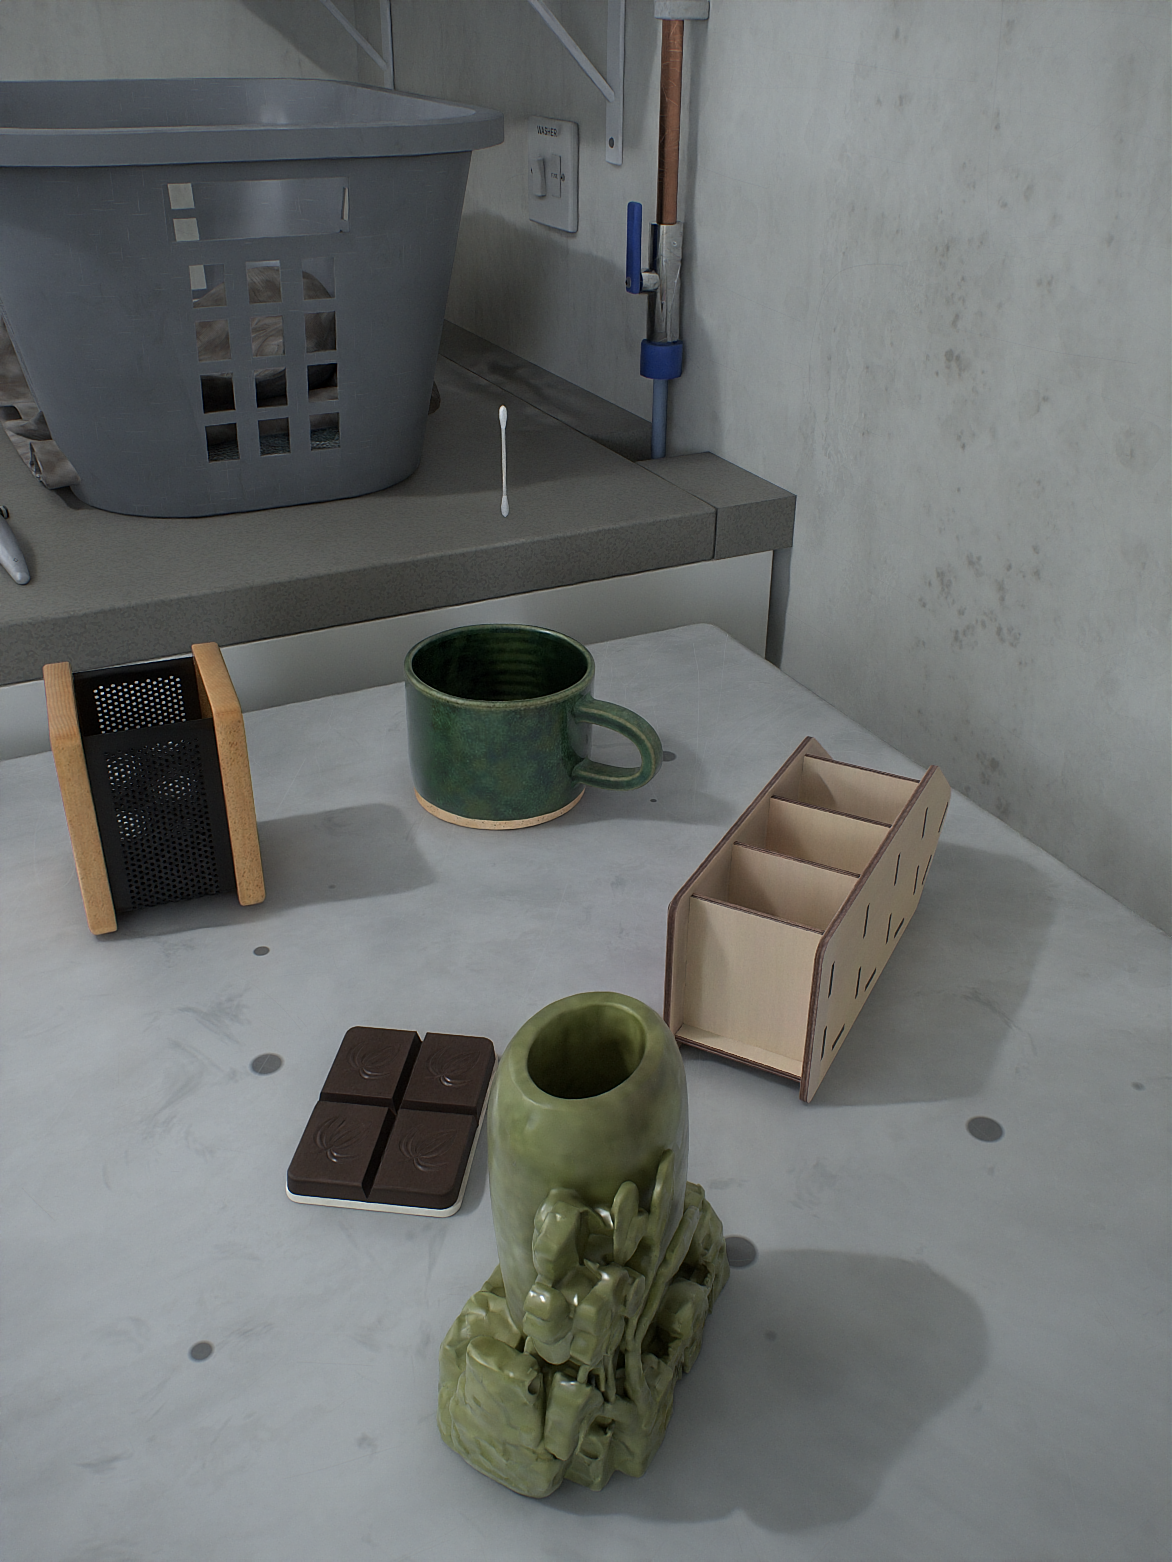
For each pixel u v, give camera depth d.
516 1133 0.360
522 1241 0.376
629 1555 0.373
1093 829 0.789
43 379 0.881
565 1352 0.354
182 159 0.774
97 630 0.798
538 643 0.734
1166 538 0.699
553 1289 0.344
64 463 0.924
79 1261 0.458
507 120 1.261
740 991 0.529
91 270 0.812
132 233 0.803
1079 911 0.638
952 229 0.787
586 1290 0.348
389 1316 0.440
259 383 0.963
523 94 1.222
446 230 0.902
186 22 1.475
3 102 1.145
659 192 1.002
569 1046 0.395
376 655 0.887
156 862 0.609
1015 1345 0.432
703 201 1.006
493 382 1.258
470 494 0.976
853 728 0.795
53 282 0.820
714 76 0.960
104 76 1.463
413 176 0.854
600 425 1.135
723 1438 0.403
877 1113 0.521
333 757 0.760
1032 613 0.796
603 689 0.837
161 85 1.191
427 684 0.724
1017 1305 0.445
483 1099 0.519
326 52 1.549
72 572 0.840
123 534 0.899
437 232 0.894
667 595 0.969
